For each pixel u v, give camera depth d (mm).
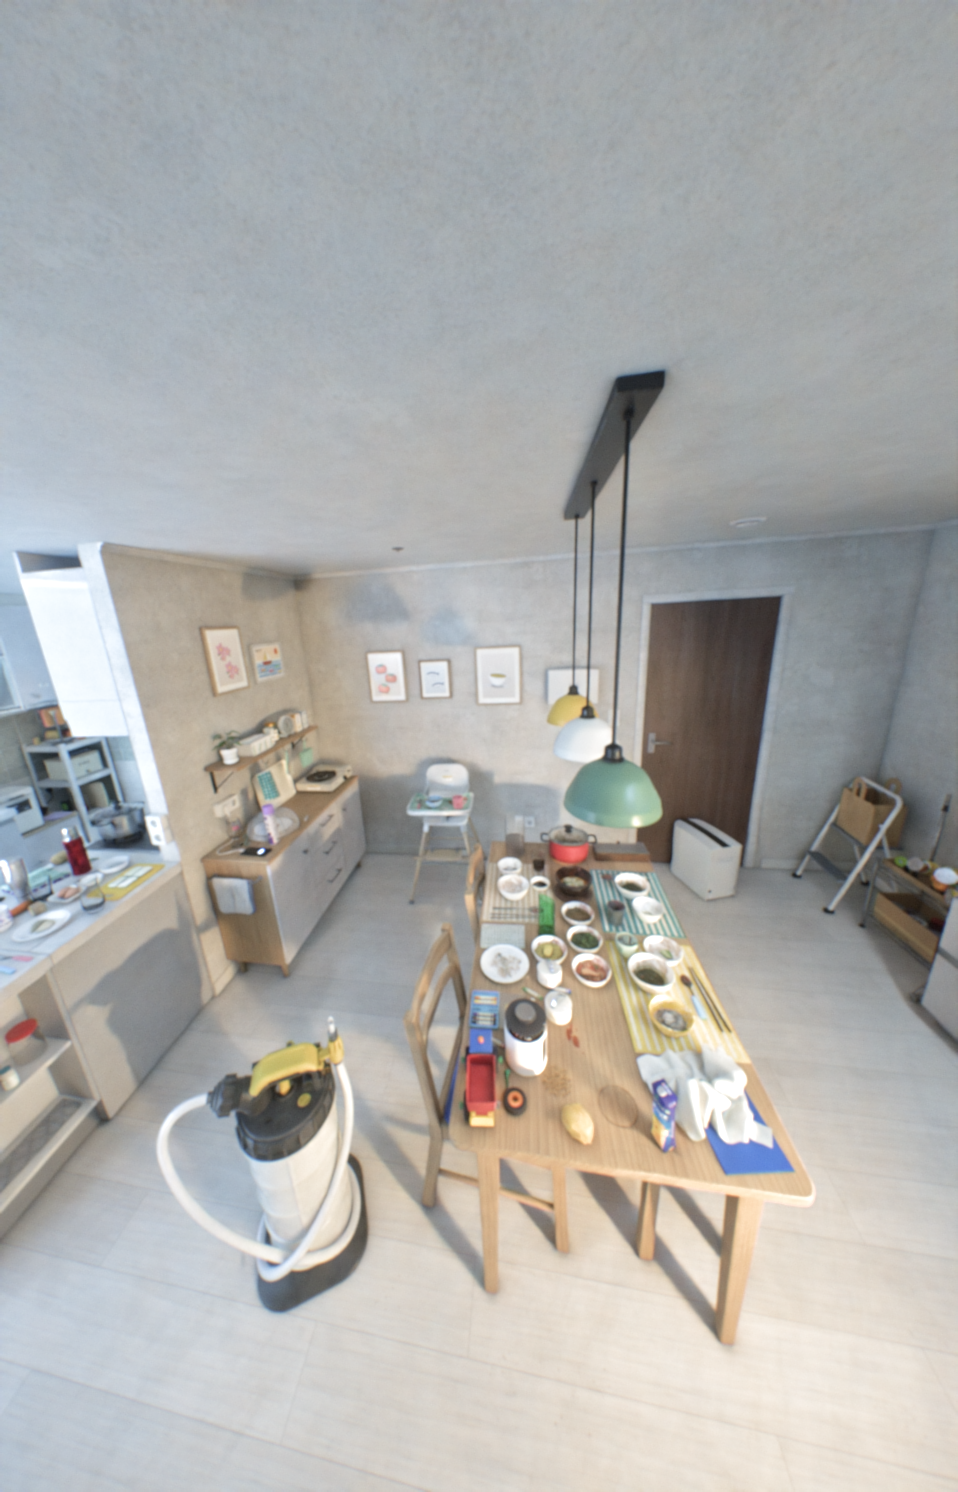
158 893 1974
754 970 2266
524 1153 967
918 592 2523
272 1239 1282
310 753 2993
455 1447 1008
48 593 1790
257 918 2259
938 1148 1499
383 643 3143
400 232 423
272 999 2259
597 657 2922
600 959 1454
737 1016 2020
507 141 347
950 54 308
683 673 2862
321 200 387
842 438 1041
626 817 886
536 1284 1247
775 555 2589
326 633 3194
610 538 2296
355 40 282
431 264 463
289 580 3067
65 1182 1545
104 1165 1588
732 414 874
